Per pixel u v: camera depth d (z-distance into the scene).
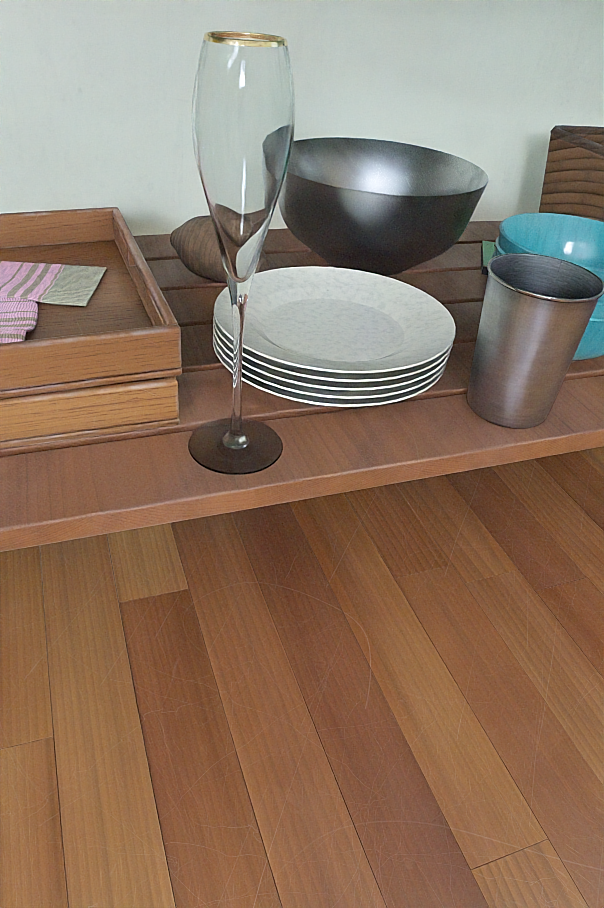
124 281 0.613
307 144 0.830
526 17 0.877
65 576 0.725
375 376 0.517
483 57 0.892
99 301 0.577
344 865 0.513
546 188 0.852
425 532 0.824
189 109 0.813
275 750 0.585
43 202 0.821
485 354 0.528
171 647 0.663
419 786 0.568
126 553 0.759
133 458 0.482
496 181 1.014
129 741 0.581
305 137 0.880
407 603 0.731
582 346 0.593
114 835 0.518
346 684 0.645
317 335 0.578
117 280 0.614
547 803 0.563
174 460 0.484
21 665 0.633
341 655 0.671
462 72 0.895
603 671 0.677
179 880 0.495
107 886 0.488
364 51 0.838
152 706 0.610
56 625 0.673
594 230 0.656
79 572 0.731
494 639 0.700
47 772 0.553
